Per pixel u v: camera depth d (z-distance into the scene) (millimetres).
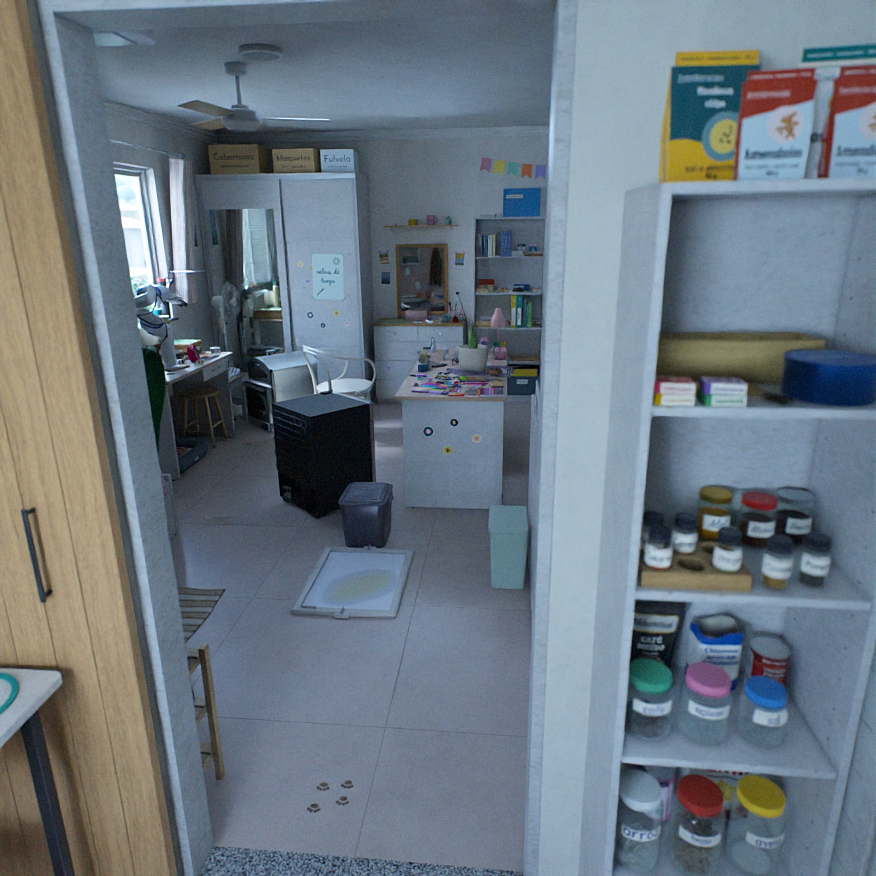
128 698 1563
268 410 5702
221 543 3780
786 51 1096
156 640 1590
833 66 1027
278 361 5718
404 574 3374
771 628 1391
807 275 1176
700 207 1161
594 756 1421
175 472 4708
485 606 3119
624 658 1136
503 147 6250
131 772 1631
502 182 6343
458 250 6575
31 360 1327
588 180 1185
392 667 2697
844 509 1152
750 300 1199
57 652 1543
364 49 3411
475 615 3048
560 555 1413
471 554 3613
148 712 1597
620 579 1151
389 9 1192
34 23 1203
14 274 1276
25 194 1228
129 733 1595
